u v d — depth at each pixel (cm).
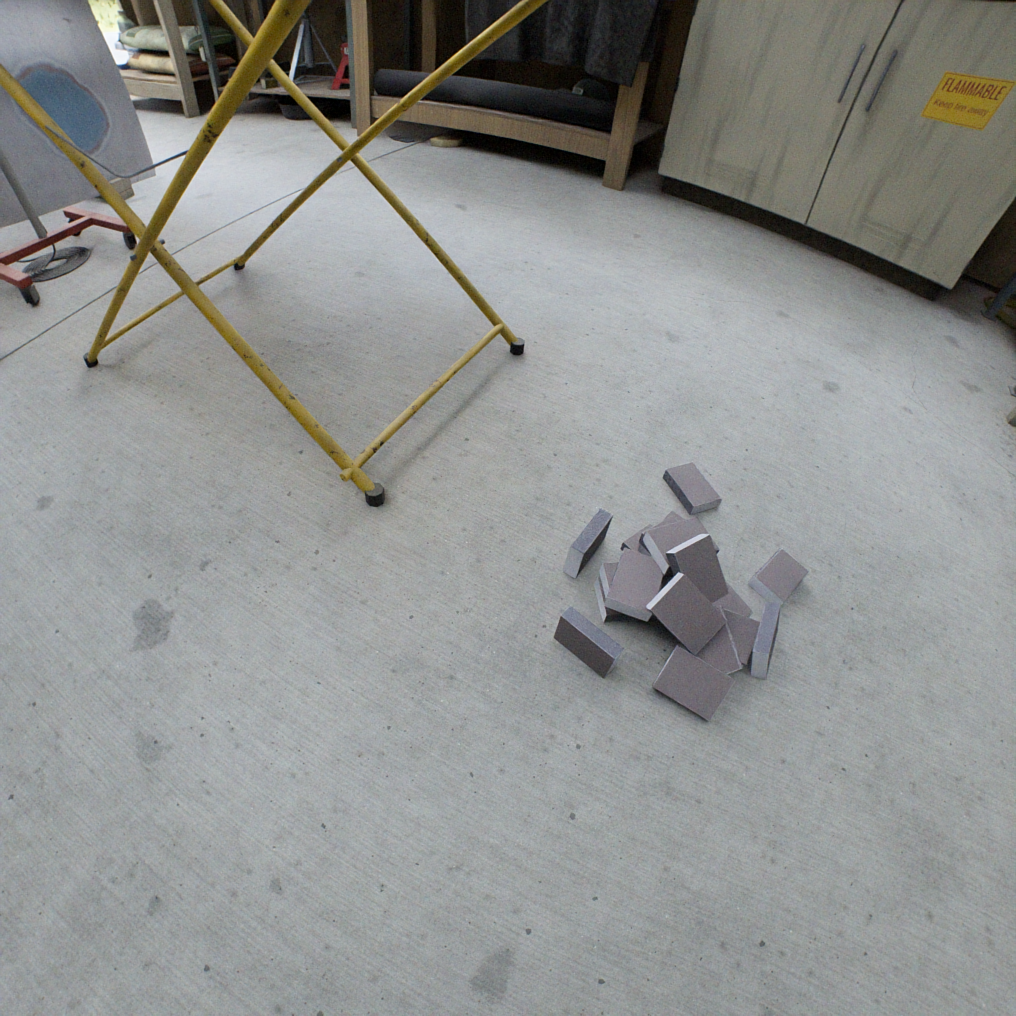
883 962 57.3
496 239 170.4
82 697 72.2
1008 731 78.1
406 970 55.9
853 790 72.1
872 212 173.7
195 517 95.1
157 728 71.3
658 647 86.4
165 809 64.4
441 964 56.8
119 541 90.4
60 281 149.4
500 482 105.2
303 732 74.0
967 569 100.7
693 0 184.3
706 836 68.3
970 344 168.5
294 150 231.6
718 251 182.7
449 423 114.1
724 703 80.9
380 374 122.7
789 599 93.4
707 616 79.4
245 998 51.8
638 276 162.0
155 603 83.7
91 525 91.9
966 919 60.6
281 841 64.3
